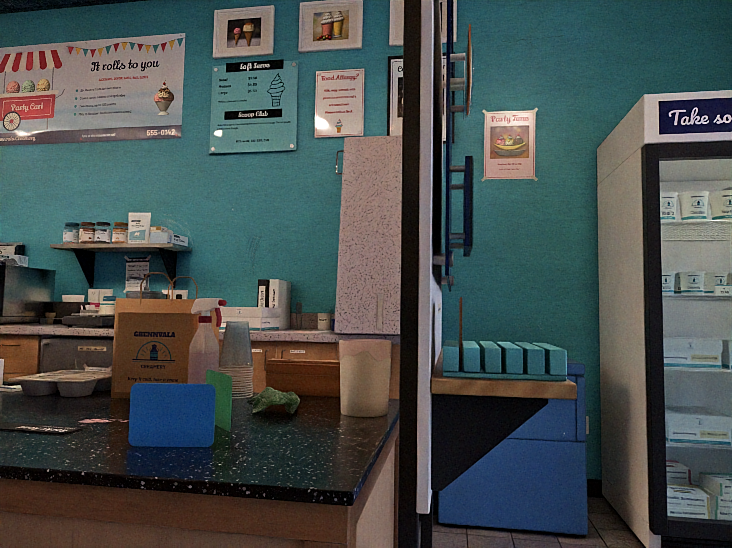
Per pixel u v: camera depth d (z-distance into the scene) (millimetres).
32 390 1409
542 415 2432
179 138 3524
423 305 752
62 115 3675
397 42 3284
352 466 817
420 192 764
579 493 2381
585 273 3023
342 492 704
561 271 3046
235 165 3441
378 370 1210
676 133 2248
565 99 3112
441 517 2476
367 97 3321
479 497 2453
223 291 3393
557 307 3036
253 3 3503
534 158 3117
